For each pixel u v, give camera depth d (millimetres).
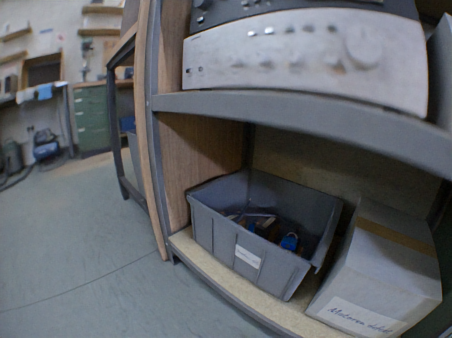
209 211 408
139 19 276
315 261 257
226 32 244
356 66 140
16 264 280
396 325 110
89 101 1357
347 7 122
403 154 93
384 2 79
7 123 914
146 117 376
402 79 104
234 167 709
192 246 500
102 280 423
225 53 259
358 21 113
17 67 783
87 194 908
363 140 118
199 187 506
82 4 1077
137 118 369
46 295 263
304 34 167
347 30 128
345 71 152
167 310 380
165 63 370
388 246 217
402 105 114
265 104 176
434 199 251
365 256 213
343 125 127
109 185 1042
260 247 328
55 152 1422
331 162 508
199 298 433
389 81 117
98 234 624
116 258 529
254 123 676
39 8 585
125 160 1493
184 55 329
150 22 282
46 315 195
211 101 228
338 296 218
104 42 1616
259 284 362
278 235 544
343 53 145
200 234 480
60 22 990
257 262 345
